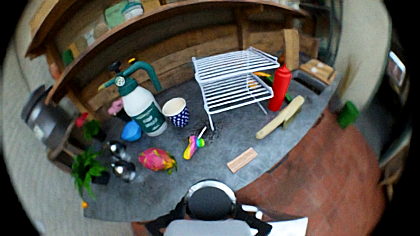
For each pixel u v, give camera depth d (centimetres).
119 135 45.2
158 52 51.5
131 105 29.2
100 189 23.7
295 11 39.3
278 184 75.9
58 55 18.0
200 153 31.7
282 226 14.9
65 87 27.7
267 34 69.3
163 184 26.0
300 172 74.7
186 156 29.3
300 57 68.5
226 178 24.7
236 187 22.4
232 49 68.0
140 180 27.4
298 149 92.8
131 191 24.4
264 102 41.0
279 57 72.3
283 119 26.1
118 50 42.9
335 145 71.2
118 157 33.9
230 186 22.9
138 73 53.5
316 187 54.7
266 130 24.3
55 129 22.0
